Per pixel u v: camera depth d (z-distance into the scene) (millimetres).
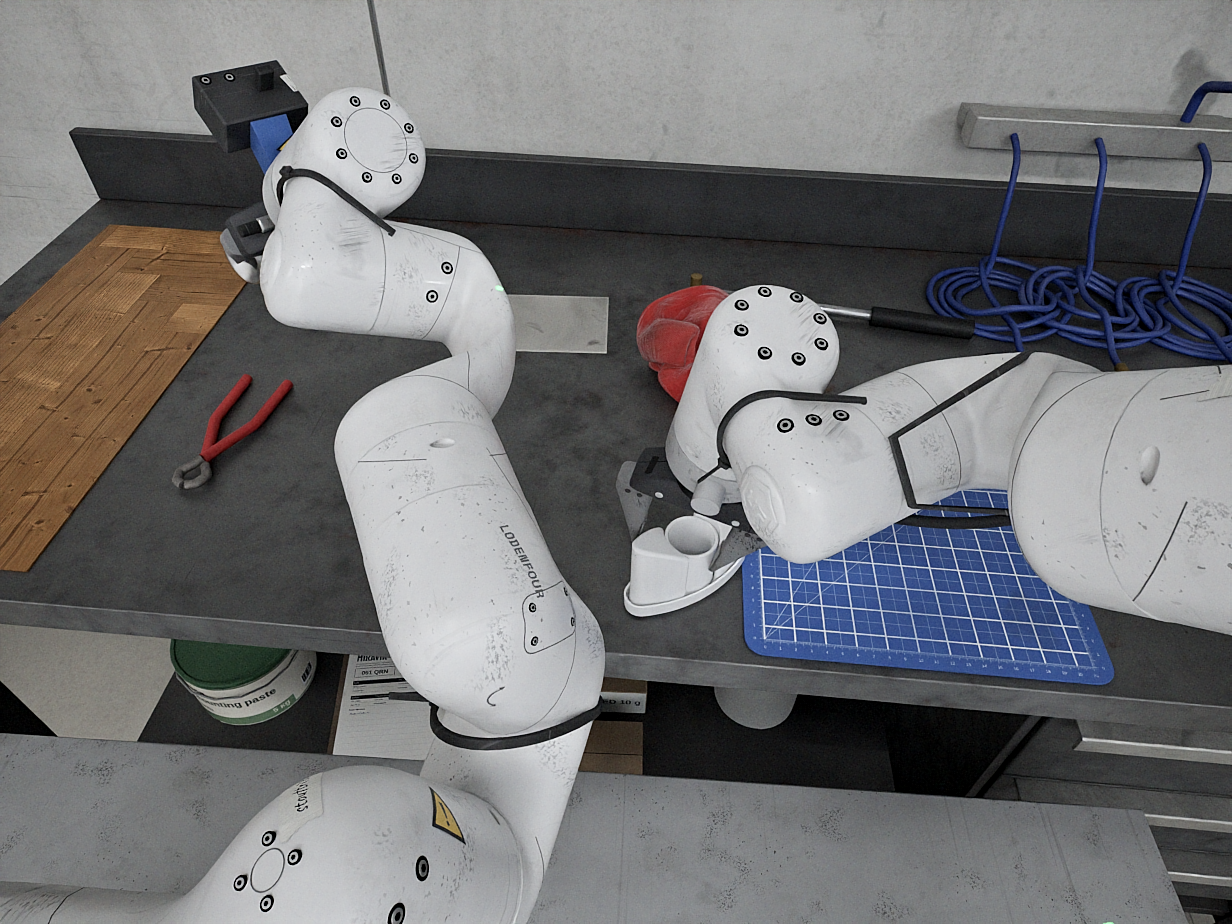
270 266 470
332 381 889
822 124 1045
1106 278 1057
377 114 488
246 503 759
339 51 1033
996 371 374
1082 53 961
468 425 397
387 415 390
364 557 374
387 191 493
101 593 683
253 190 1140
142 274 1030
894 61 985
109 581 692
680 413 489
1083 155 1045
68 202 1226
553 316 984
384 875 271
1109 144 965
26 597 679
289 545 724
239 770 704
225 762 709
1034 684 640
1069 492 256
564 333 959
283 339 942
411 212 1143
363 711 1349
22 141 1162
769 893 642
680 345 854
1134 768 803
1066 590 276
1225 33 933
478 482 372
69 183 1203
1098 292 1033
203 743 1308
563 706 390
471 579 336
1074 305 991
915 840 674
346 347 934
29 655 1638
